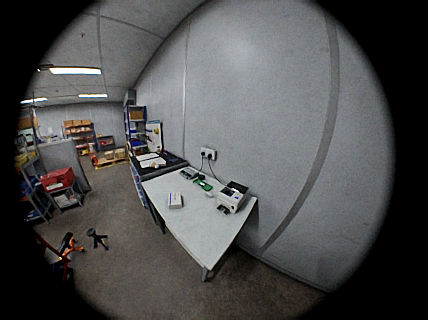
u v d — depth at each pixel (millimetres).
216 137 869
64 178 839
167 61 1132
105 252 639
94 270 415
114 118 4623
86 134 3617
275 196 607
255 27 376
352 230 223
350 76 170
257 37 403
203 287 546
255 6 292
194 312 335
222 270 706
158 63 1327
